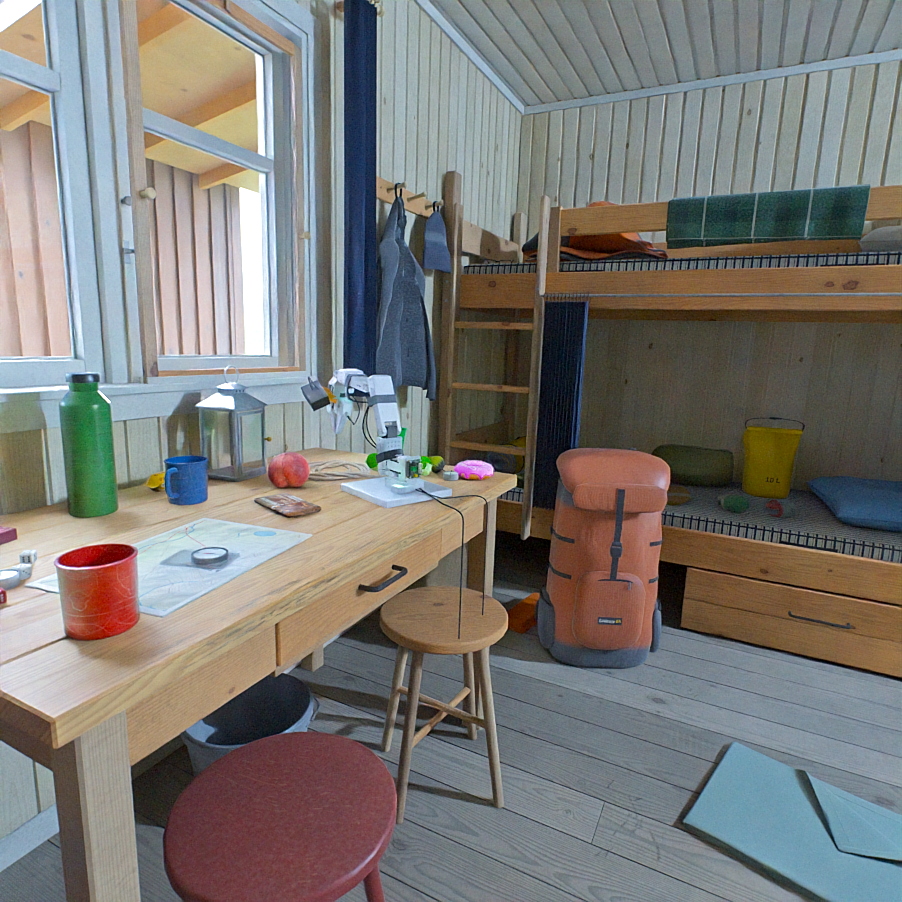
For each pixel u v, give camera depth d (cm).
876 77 246.3
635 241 234.9
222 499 124.6
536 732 165.6
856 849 127.3
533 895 116.5
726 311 280.0
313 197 176.1
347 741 93.4
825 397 272.0
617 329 308.8
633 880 120.5
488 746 136.8
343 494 132.0
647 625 196.5
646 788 145.9
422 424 254.4
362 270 176.6
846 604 202.1
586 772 150.7
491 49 253.3
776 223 193.8
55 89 117.8
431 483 138.1
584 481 185.3
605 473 186.4
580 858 125.3
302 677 188.3
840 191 184.9
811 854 126.6
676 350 298.0
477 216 281.1
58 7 115.8
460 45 243.6
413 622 133.7
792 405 277.9
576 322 224.8
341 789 83.4
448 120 245.2
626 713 175.7
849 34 231.6
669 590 266.9
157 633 68.2
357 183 172.5
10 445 110.9
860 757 160.0
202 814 78.2
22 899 111.9
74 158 121.7
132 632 68.2
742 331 282.7
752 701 184.0
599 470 187.1
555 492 236.9
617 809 138.9
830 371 269.6
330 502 125.2
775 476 254.7
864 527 218.7
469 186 268.6
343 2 164.9
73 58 119.3
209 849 72.9
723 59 254.9
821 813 137.9
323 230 182.8
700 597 223.9
